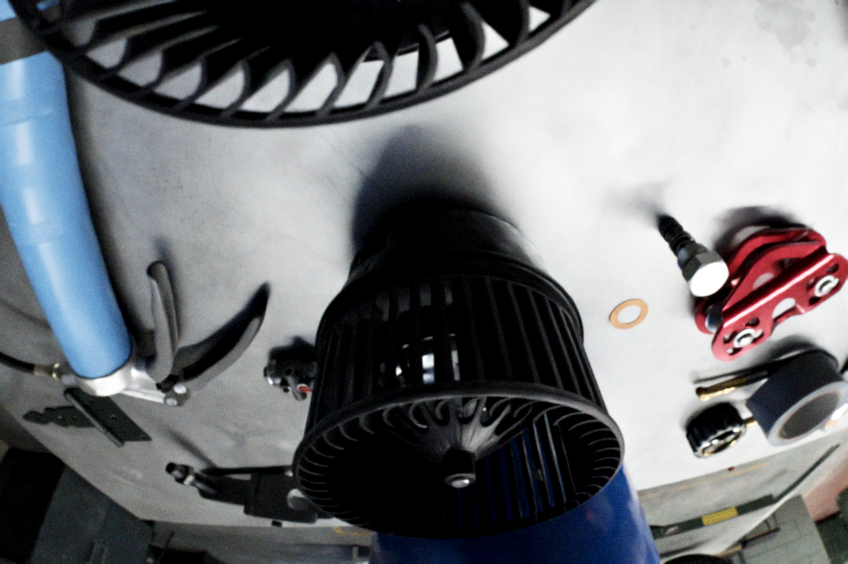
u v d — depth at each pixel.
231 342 0.326
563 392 0.148
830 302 0.339
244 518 0.591
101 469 0.504
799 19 0.181
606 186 0.259
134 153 0.227
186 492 0.534
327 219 0.267
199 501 0.554
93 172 0.231
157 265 0.263
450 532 0.237
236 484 0.468
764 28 0.188
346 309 0.209
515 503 0.231
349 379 0.164
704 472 0.560
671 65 0.208
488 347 0.163
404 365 0.197
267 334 0.331
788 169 0.248
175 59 0.074
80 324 0.246
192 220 0.261
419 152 0.242
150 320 0.317
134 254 0.275
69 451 0.475
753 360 0.387
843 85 0.204
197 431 0.424
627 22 0.194
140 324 0.319
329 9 0.120
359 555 3.267
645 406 0.422
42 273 0.211
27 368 0.290
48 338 0.328
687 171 0.252
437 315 0.174
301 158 0.240
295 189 0.253
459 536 0.236
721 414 0.427
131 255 0.275
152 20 0.083
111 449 0.461
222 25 0.110
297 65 0.077
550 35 0.073
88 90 0.196
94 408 0.396
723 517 1.554
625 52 0.205
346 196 0.258
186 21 0.086
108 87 0.071
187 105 0.077
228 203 0.255
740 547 2.917
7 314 0.306
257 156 0.237
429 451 0.202
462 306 0.177
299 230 0.271
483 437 0.198
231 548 3.257
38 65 0.150
